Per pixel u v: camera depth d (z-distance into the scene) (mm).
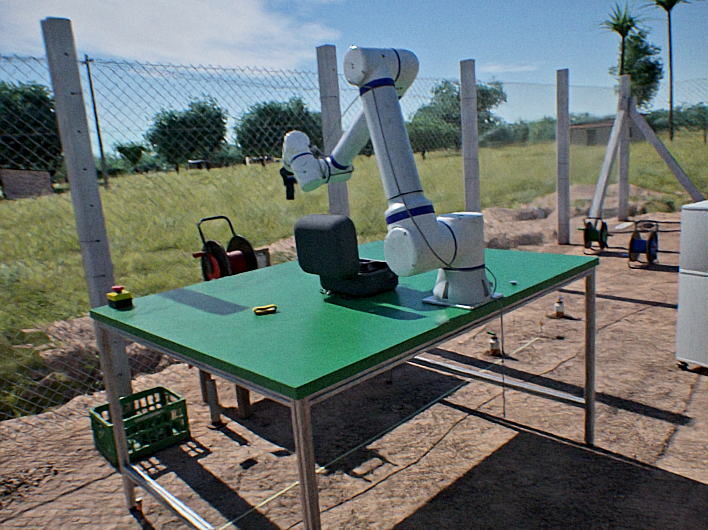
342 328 1779
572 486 2375
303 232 2119
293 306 2082
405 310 1919
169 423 2981
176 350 1780
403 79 1906
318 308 2029
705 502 2208
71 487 2668
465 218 1863
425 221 1776
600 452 2609
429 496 2384
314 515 1460
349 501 2394
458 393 3337
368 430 2984
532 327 4374
